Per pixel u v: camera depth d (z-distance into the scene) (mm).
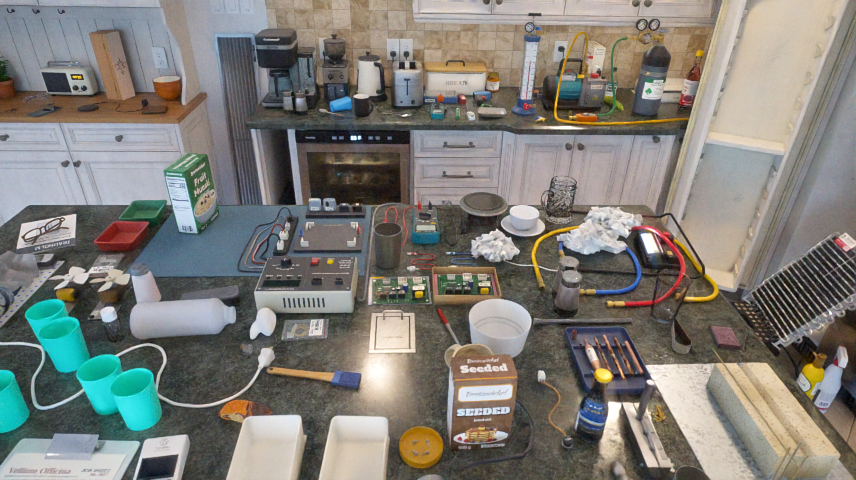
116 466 976
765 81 2401
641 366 1215
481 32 3047
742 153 2574
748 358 1259
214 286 1456
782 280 2387
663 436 1064
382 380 1176
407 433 1043
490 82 3087
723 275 2854
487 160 2787
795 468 971
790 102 2394
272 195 2917
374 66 2825
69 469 969
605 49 2937
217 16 2957
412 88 2758
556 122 2676
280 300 1333
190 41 3013
